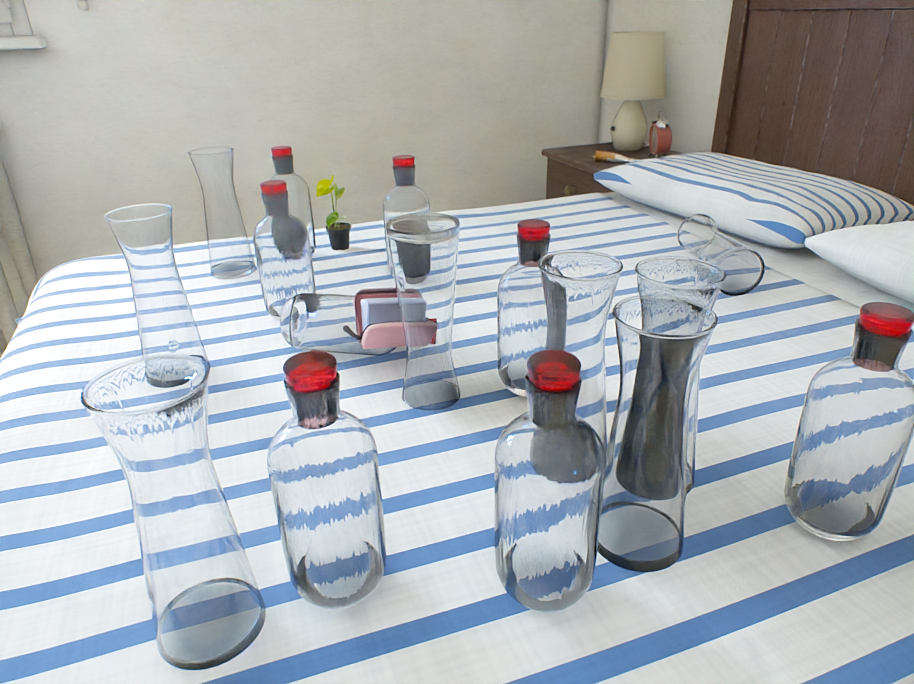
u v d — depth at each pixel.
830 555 0.665
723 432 0.859
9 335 1.877
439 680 0.551
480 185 2.706
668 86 2.358
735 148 2.062
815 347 1.063
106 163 2.173
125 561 0.680
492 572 0.655
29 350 1.111
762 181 1.546
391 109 2.446
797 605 0.610
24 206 2.136
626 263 1.429
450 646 0.580
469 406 0.930
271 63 2.233
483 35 2.460
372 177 2.524
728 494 0.751
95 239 2.254
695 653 0.567
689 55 2.234
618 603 0.618
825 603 0.611
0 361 1.119
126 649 0.585
